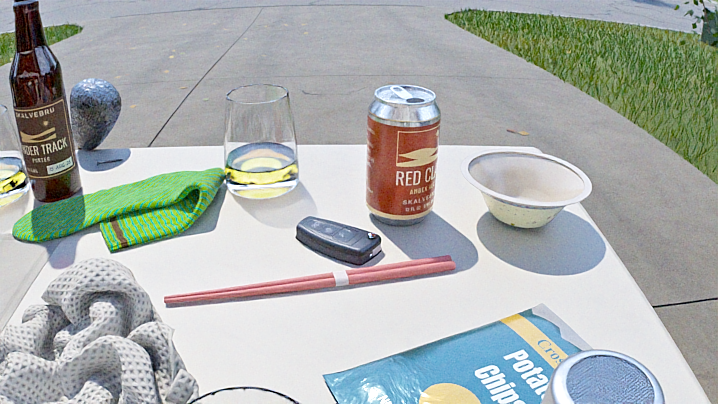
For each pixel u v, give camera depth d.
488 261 0.487
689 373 0.353
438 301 0.440
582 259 0.487
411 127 0.484
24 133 0.535
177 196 0.554
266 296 0.446
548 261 0.486
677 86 4.297
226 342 0.398
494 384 0.339
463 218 0.553
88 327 0.342
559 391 0.192
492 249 0.504
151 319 0.383
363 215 0.558
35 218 0.536
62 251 0.496
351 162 0.666
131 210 0.541
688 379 0.346
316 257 0.494
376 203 0.531
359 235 0.498
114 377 0.338
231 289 0.444
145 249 0.502
